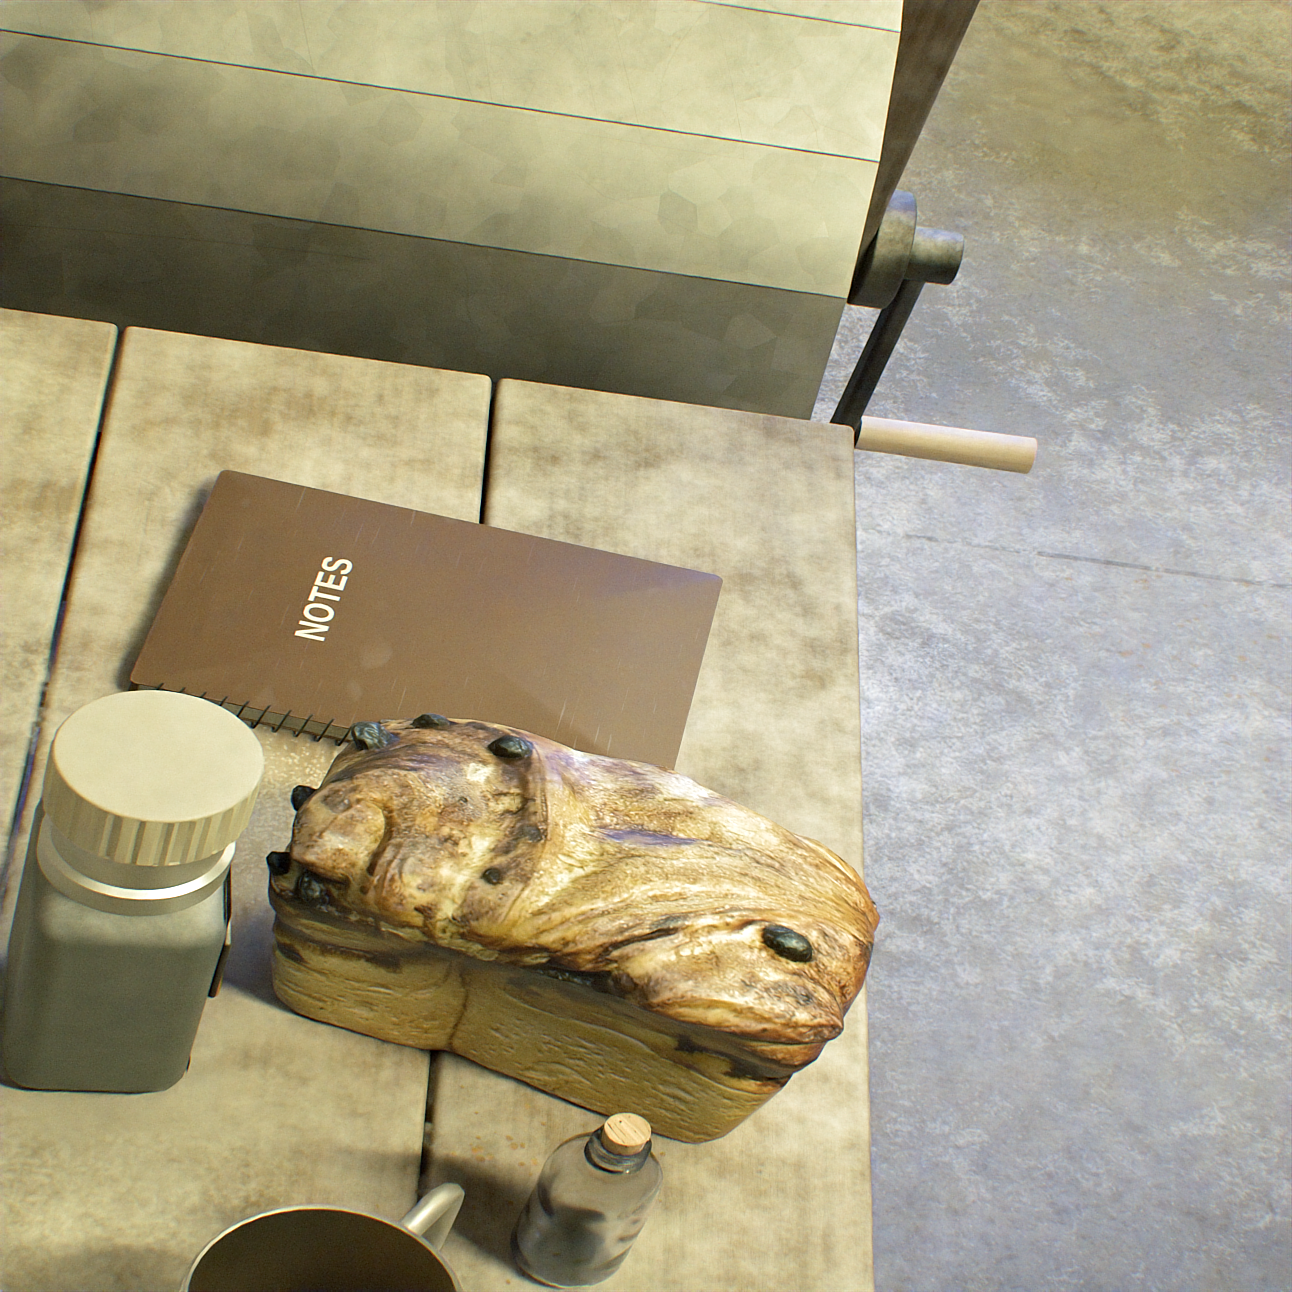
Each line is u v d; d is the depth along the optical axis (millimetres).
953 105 3242
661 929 1204
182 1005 1212
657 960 1205
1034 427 2928
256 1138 1266
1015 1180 2353
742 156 1681
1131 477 2906
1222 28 3425
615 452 1572
